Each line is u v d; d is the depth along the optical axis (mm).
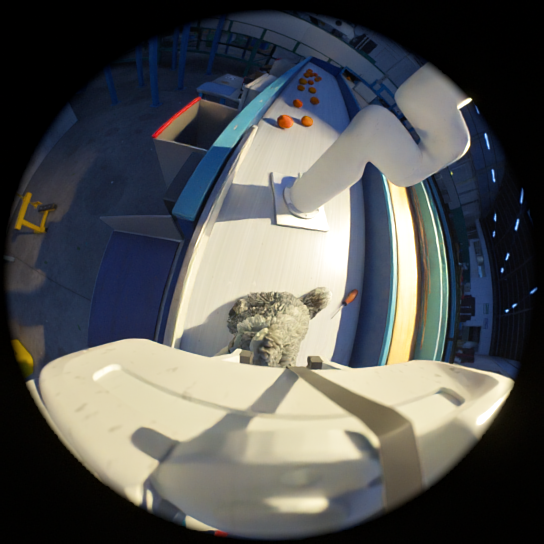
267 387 52
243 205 353
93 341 246
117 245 301
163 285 281
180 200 196
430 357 371
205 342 290
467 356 6171
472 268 11506
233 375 58
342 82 965
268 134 413
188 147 246
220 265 320
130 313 267
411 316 441
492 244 8065
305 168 452
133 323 263
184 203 198
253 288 343
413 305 454
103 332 254
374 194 524
